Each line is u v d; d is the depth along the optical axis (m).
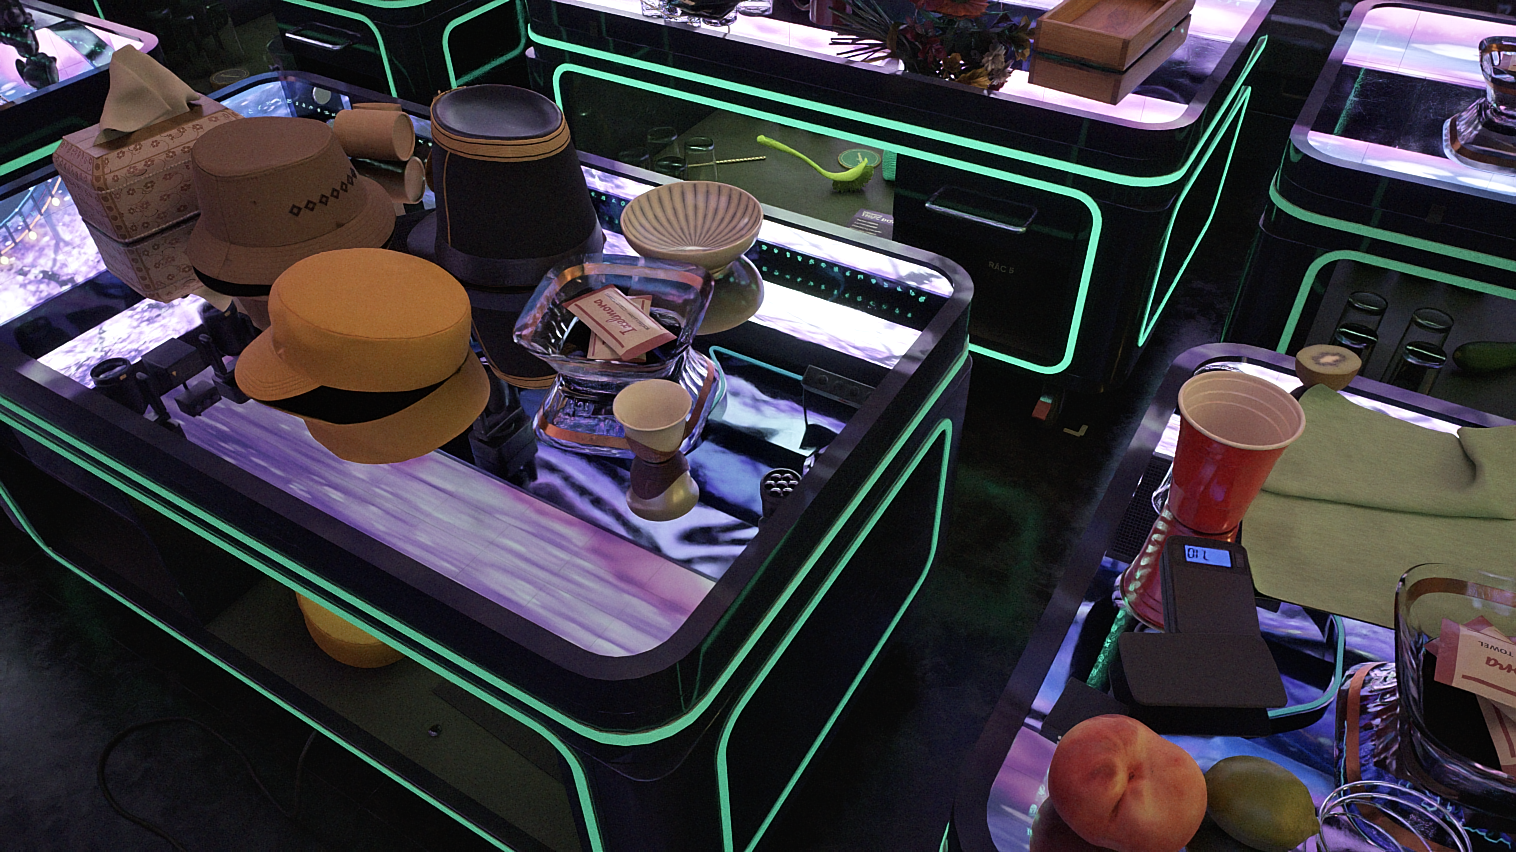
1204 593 0.839
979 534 1.722
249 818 1.376
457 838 1.350
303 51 2.339
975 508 1.766
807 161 2.179
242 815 1.379
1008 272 1.873
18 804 1.397
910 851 1.325
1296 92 2.305
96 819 1.379
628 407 0.982
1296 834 0.665
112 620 1.625
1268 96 2.340
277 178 1.182
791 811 1.368
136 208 1.288
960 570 1.666
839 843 1.334
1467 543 0.893
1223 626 0.815
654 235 1.260
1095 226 1.586
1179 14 1.740
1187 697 0.763
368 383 1.042
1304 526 0.911
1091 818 0.662
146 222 1.304
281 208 1.198
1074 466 1.836
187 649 1.581
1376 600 0.850
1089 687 0.788
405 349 1.027
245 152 1.210
